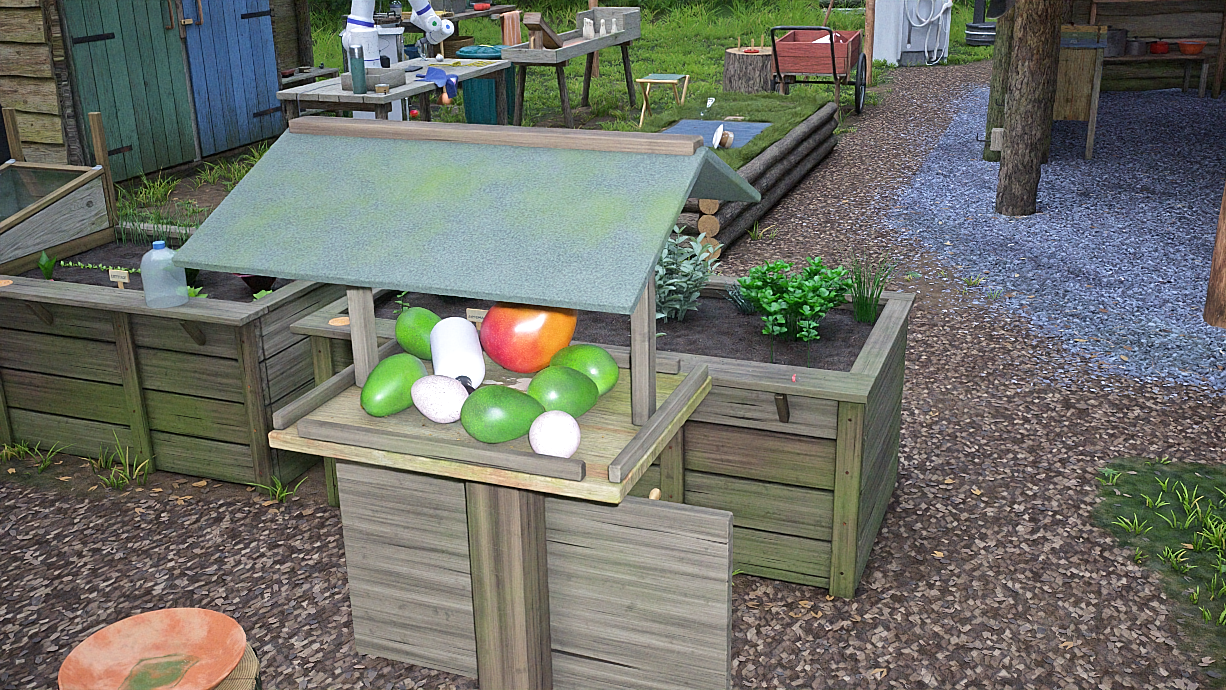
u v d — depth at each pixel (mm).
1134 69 10840
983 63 12896
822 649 2913
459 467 1407
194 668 2103
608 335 3448
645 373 1465
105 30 7304
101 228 4458
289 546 3434
